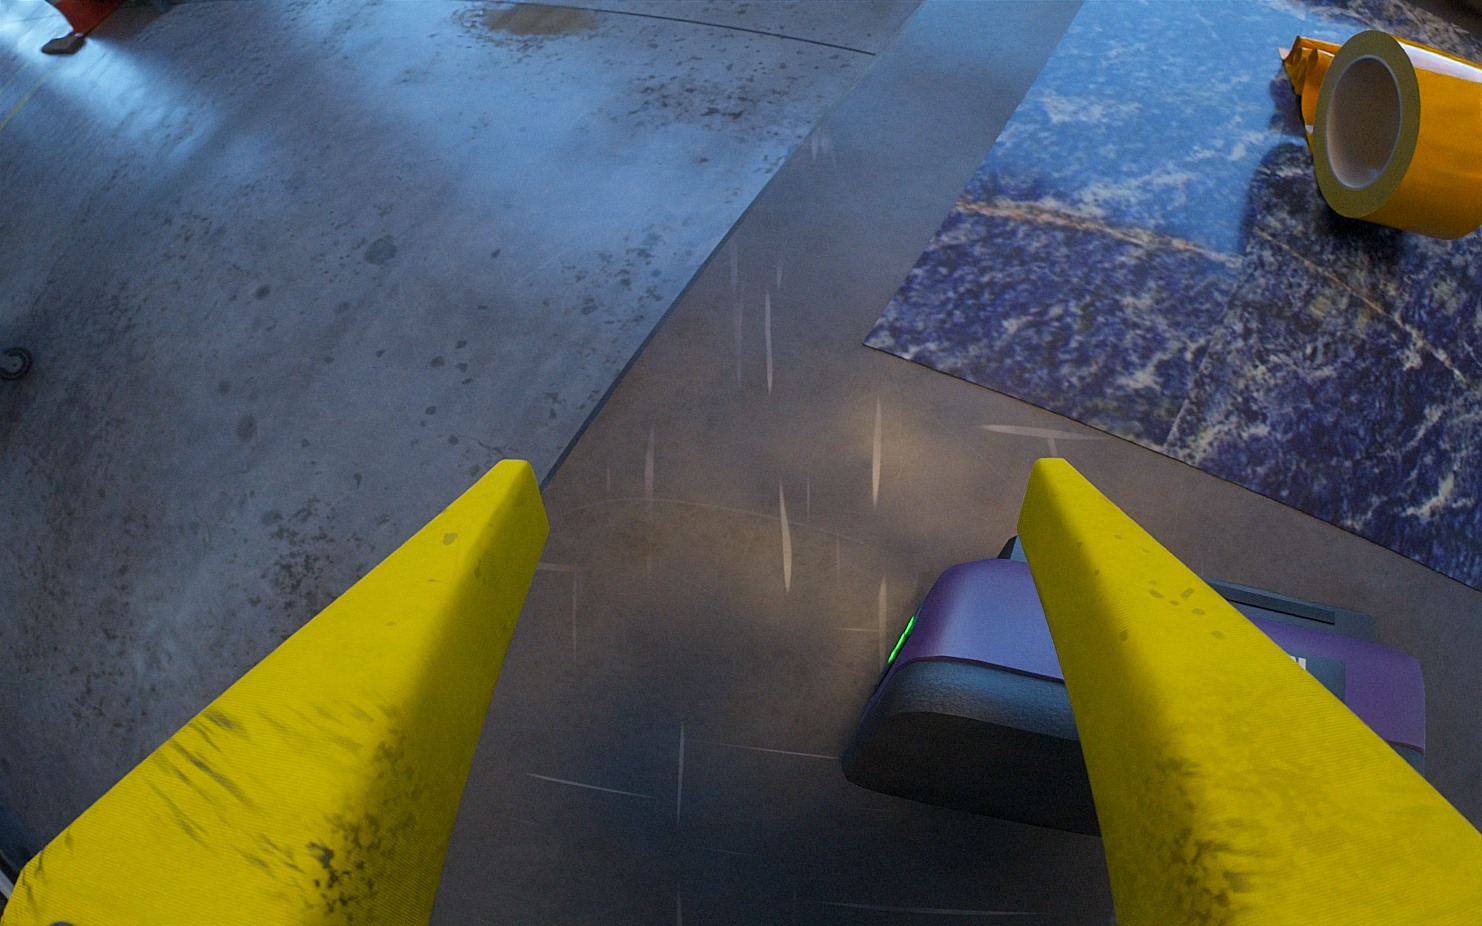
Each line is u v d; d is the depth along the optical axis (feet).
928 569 0.723
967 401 0.759
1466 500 0.642
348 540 4.207
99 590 4.428
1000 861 0.634
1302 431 0.695
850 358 0.787
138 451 4.651
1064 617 0.270
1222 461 0.702
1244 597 0.511
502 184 4.702
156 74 6.088
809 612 0.729
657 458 0.789
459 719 0.235
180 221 5.205
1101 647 0.232
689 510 0.771
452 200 4.732
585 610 0.759
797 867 0.660
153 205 5.350
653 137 4.628
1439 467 0.657
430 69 5.179
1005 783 0.489
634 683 0.733
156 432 4.661
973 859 0.638
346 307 4.634
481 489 0.303
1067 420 0.740
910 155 0.841
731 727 0.709
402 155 4.934
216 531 4.371
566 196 4.594
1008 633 0.463
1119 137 0.810
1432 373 0.683
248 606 4.203
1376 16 0.814
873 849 0.656
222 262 4.966
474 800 0.721
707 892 0.664
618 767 0.712
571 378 4.253
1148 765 0.184
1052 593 0.286
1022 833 0.639
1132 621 0.221
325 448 4.386
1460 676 0.595
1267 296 0.736
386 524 4.196
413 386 4.396
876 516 0.743
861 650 0.712
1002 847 0.638
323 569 4.186
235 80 5.680
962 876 0.635
